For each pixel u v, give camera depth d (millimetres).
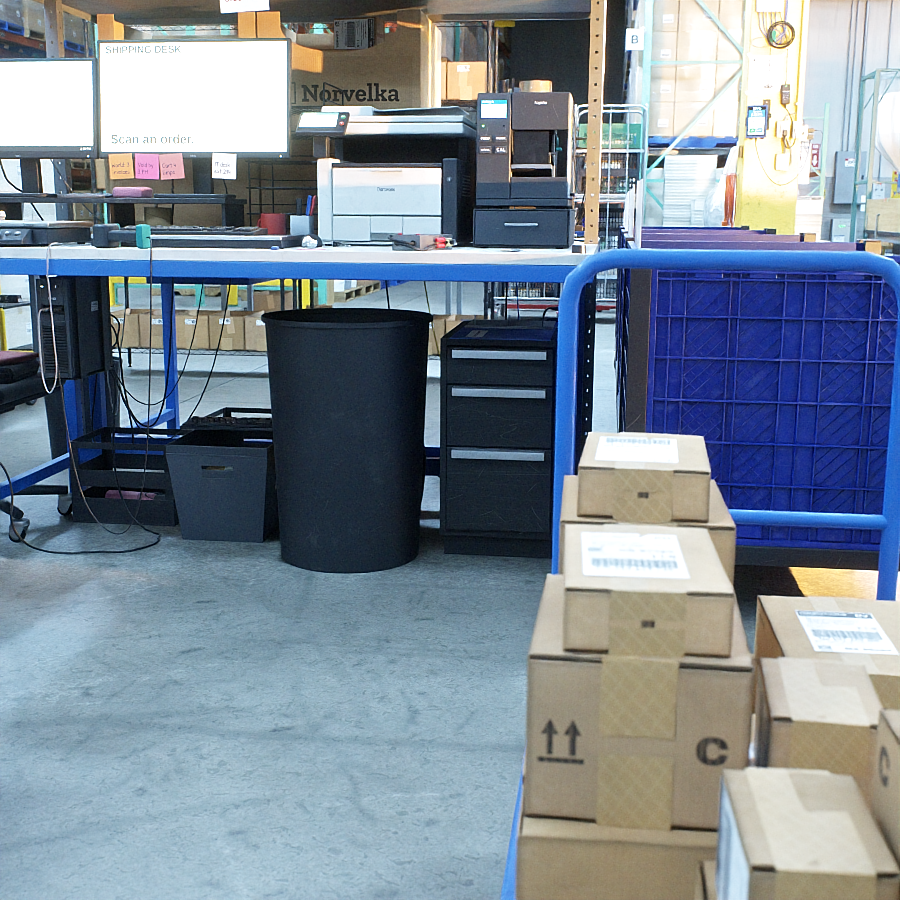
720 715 1097
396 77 4044
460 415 3529
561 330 1834
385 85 4054
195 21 4478
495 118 3422
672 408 2947
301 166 4147
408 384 3422
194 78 3644
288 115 3621
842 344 2858
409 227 3553
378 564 3485
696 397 2933
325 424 3362
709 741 1103
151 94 3667
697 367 2919
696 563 1184
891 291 2824
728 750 1102
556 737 1125
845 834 900
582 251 3119
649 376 2925
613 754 1120
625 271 4020
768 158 7995
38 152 3739
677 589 1102
